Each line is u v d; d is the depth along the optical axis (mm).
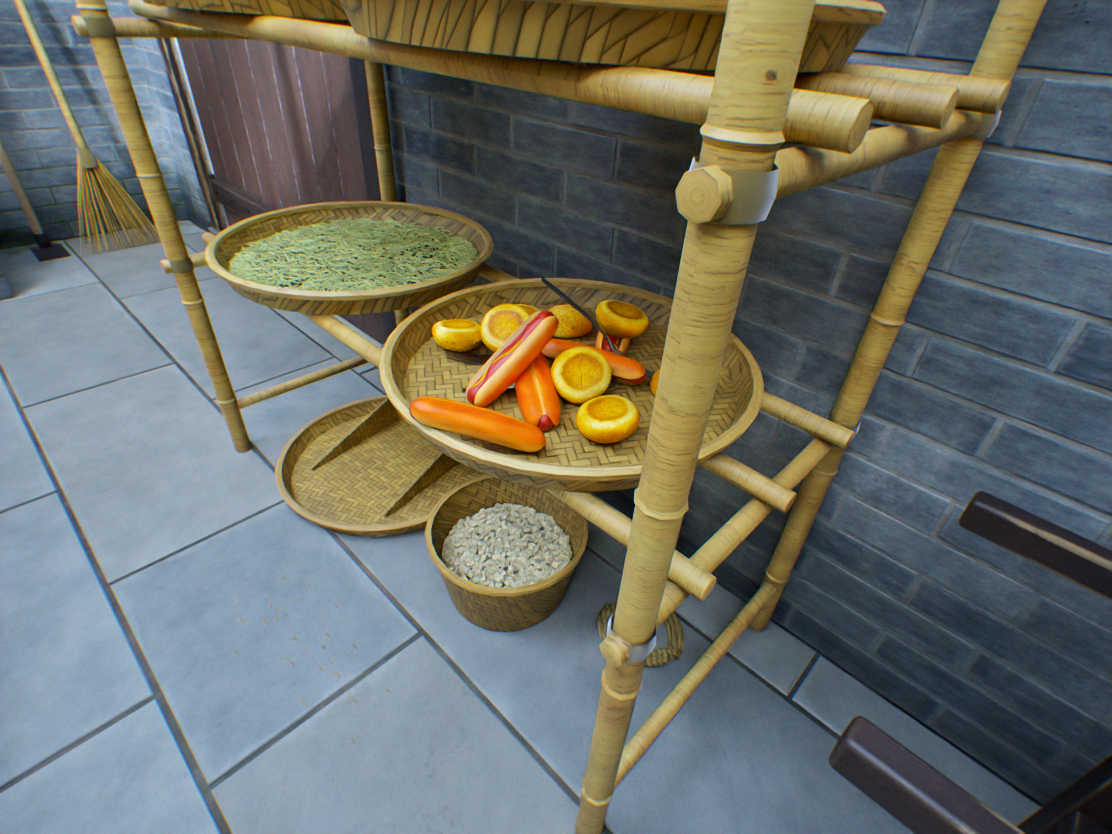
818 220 740
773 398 770
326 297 851
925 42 598
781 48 240
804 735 905
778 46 239
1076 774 789
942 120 398
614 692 540
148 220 2355
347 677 937
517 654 987
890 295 672
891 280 667
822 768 866
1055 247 590
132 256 2283
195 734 852
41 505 1197
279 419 1482
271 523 1195
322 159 1589
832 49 424
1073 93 538
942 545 794
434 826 776
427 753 850
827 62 435
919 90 399
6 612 994
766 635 1048
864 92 420
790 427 888
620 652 484
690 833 787
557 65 403
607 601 1087
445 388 729
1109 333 587
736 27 242
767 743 891
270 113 1698
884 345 703
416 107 1212
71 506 1202
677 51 371
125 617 1004
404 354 768
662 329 902
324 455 1334
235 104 1843
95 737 841
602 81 380
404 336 781
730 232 284
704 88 337
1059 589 712
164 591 1047
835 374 804
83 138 2159
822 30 397
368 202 1229
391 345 736
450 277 930
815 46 407
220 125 1995
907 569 845
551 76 406
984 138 573
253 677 927
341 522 1200
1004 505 605
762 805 820
